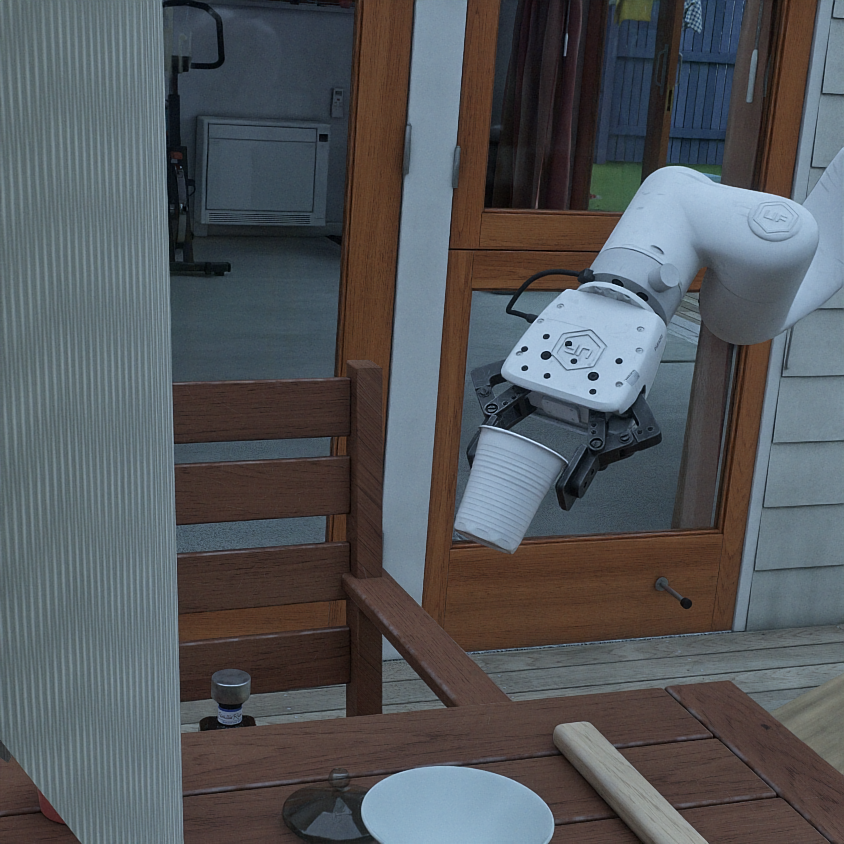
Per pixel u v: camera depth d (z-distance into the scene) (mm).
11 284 500
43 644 540
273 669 1665
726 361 3285
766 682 3037
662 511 4085
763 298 1135
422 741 1137
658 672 3047
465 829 936
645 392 1081
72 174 521
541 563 3077
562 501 1034
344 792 1054
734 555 3236
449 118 2730
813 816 1068
